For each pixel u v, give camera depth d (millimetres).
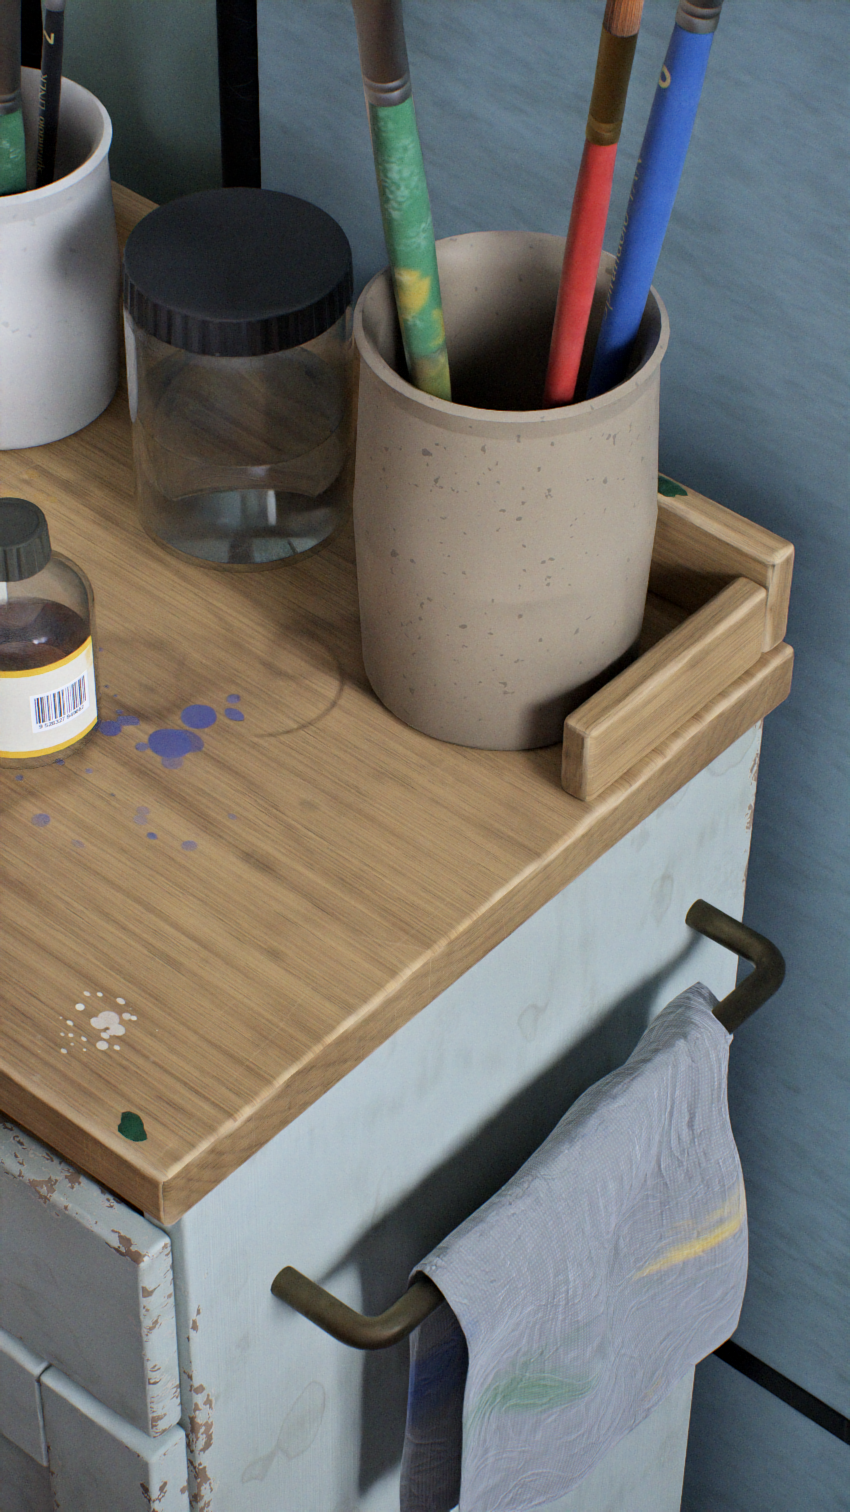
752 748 1137
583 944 1107
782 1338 1366
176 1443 1055
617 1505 1375
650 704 1054
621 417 996
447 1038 1063
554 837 1045
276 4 1146
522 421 978
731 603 1076
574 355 971
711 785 1126
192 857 1038
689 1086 1111
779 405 1088
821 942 1217
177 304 1064
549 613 1029
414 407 988
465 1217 1134
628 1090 1095
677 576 1110
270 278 1074
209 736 1075
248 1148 978
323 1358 1101
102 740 1073
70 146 1159
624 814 1066
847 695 1139
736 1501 1454
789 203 1039
